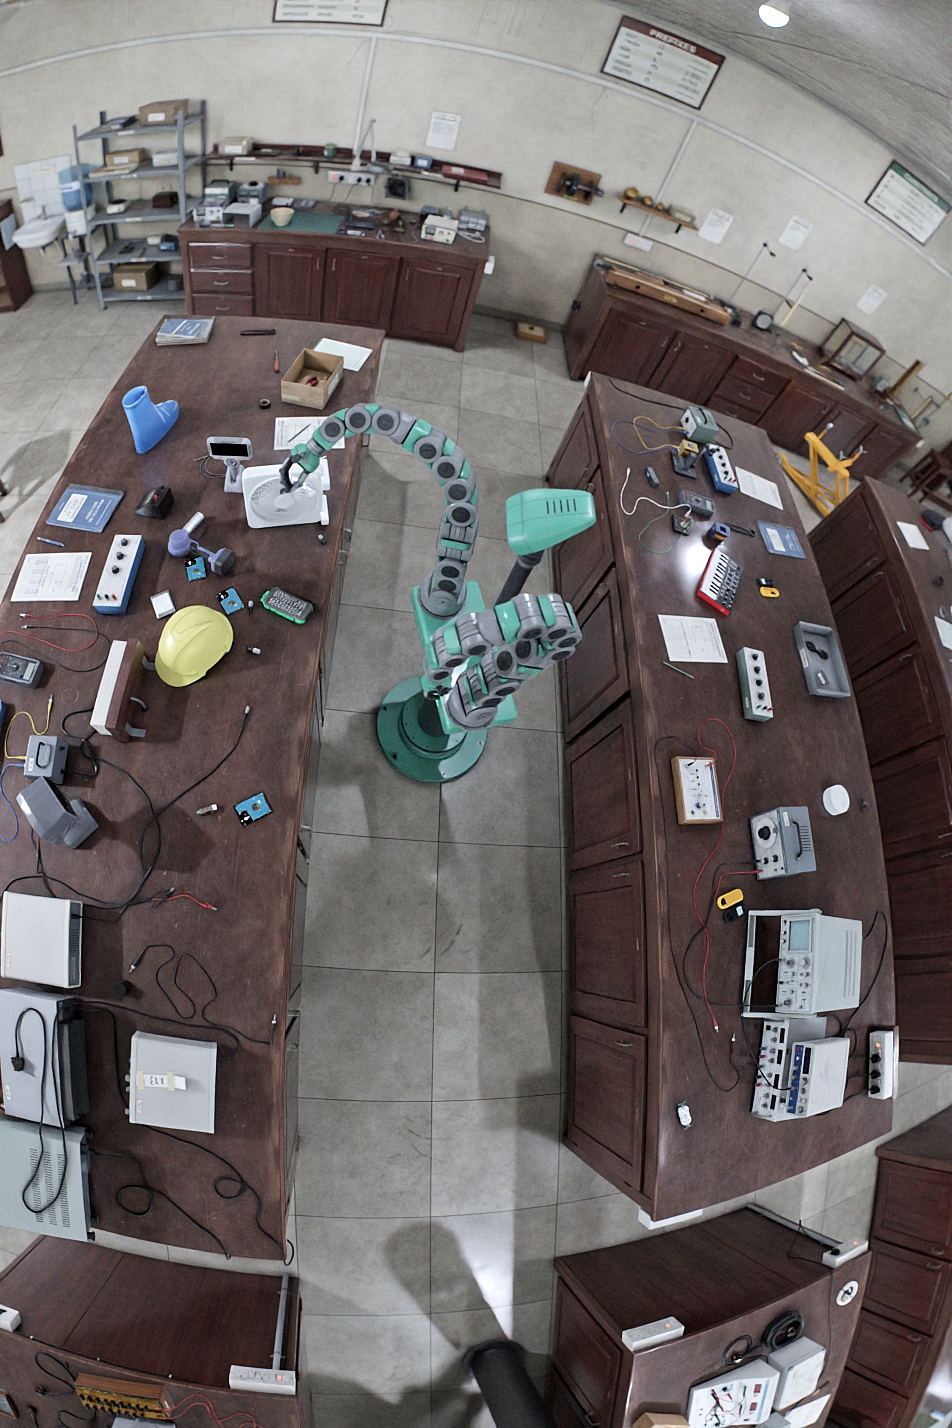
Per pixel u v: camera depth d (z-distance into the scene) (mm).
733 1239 1776
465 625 1377
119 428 1998
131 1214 1000
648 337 3748
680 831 1883
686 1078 1540
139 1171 1072
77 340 3297
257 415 2178
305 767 1798
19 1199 789
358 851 2462
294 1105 1699
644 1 1402
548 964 2451
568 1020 2363
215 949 1404
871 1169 2255
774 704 2213
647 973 1774
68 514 1778
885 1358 1254
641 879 1911
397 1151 1963
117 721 1461
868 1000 1783
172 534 1761
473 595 2085
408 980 2289
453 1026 2249
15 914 1191
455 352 4031
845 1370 1426
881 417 4074
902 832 2864
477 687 1725
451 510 1599
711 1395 927
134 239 3255
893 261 3177
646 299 3540
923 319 3611
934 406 4514
